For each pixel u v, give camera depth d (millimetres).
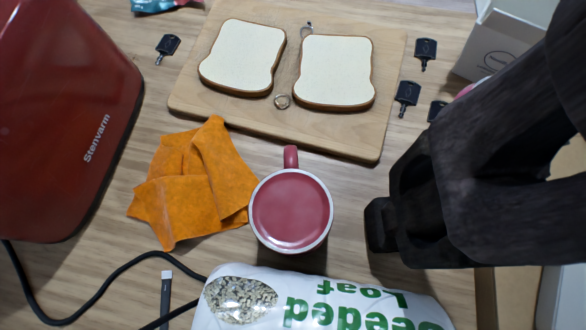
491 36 349
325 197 293
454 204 157
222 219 370
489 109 138
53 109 312
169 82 461
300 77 417
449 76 437
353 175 398
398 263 361
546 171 159
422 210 241
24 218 313
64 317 363
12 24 266
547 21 376
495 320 304
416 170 257
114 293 369
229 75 424
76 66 329
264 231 287
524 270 311
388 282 355
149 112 447
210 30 468
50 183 325
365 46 427
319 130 404
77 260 384
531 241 118
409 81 432
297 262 368
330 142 398
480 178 156
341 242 372
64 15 309
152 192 390
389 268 360
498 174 156
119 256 382
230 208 371
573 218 102
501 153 146
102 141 384
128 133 429
